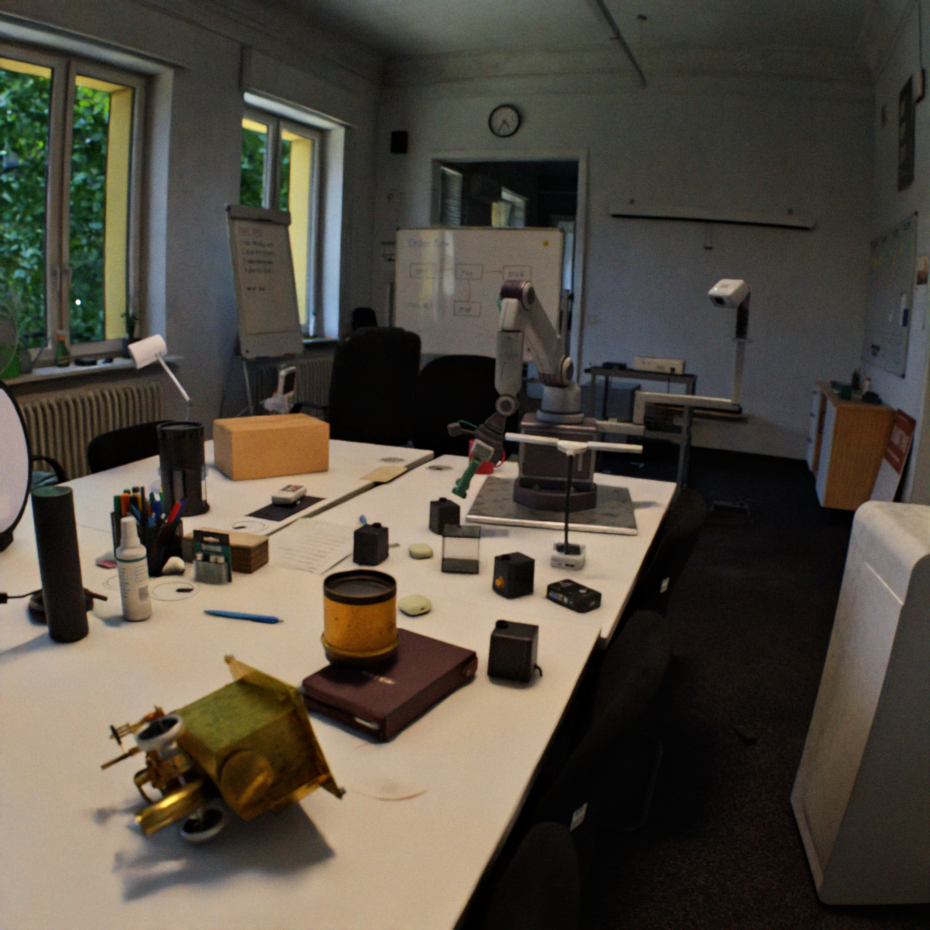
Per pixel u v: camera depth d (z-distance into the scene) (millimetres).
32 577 1321
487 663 1089
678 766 2039
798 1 4393
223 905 592
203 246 5045
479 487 2187
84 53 3849
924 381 3454
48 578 1020
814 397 5739
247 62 4978
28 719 837
